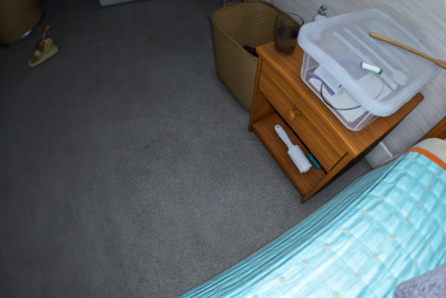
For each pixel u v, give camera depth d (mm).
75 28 1511
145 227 856
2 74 1324
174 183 942
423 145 441
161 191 926
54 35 1494
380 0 584
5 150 1005
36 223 834
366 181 492
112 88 1187
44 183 926
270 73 680
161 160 990
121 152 1006
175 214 883
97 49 1358
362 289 262
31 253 767
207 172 966
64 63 1312
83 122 1084
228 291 336
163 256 806
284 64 621
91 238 824
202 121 1083
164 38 1382
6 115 1123
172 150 1012
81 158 990
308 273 299
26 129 1069
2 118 1113
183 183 943
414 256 274
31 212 856
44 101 1161
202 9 1545
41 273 732
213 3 1588
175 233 849
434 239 281
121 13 1564
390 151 856
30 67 1324
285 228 858
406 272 264
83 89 1191
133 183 939
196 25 1444
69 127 1071
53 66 1306
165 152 1008
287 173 935
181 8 1558
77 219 857
